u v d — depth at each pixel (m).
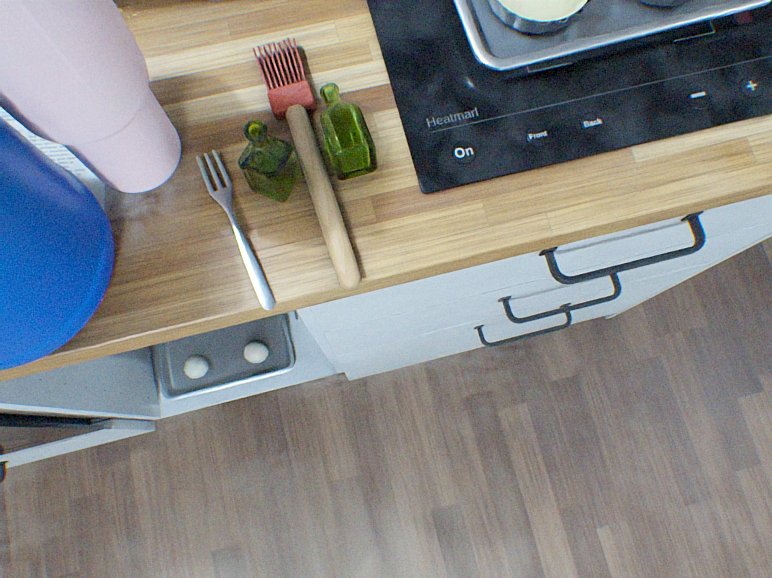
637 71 0.483
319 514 1.266
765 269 1.417
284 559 1.243
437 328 0.857
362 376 1.234
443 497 1.279
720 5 0.476
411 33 0.486
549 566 1.251
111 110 0.342
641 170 0.466
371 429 1.310
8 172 0.312
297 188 0.456
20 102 0.309
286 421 1.310
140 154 0.403
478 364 1.349
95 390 0.950
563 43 0.486
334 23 0.492
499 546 1.259
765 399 1.344
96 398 0.947
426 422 1.316
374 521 1.265
